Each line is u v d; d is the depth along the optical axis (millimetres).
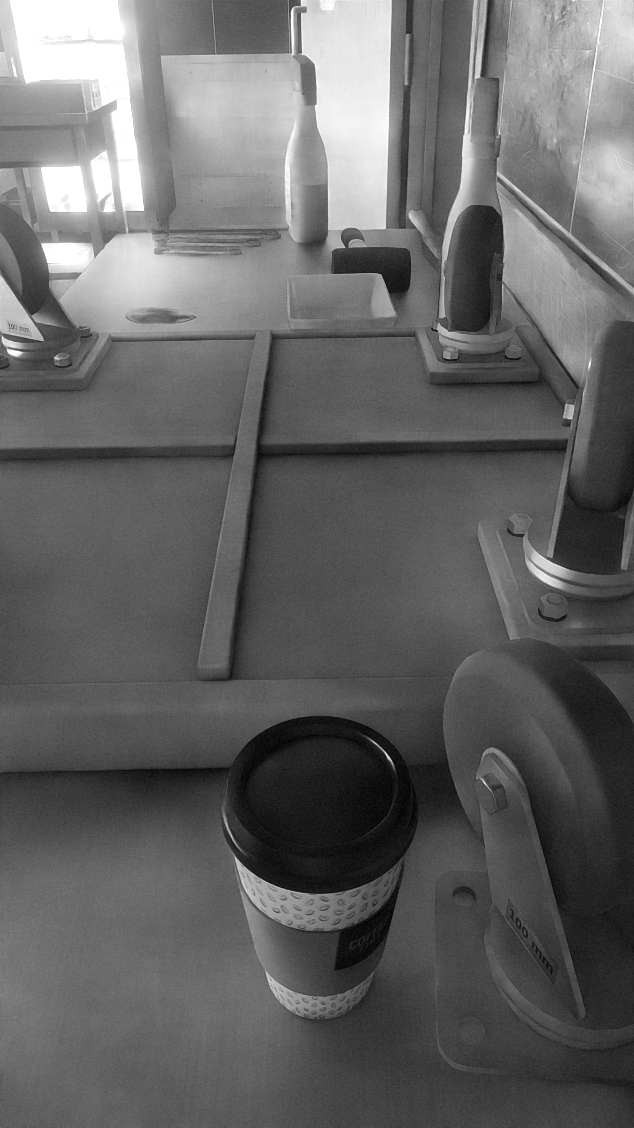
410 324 990
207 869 364
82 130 3220
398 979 322
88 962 329
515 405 680
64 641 431
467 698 311
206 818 387
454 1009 308
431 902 349
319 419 662
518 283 1048
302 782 264
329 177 2982
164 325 1000
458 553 496
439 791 399
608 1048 291
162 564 490
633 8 734
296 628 438
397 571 481
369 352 790
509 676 285
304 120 1264
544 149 1026
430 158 2409
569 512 468
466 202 808
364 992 309
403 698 388
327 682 396
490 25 1324
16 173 4742
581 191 886
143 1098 287
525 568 454
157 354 793
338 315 1004
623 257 769
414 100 2336
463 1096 287
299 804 257
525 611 424
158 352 797
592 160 850
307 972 278
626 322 418
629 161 750
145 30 4568
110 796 399
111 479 581
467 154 792
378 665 412
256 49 5013
